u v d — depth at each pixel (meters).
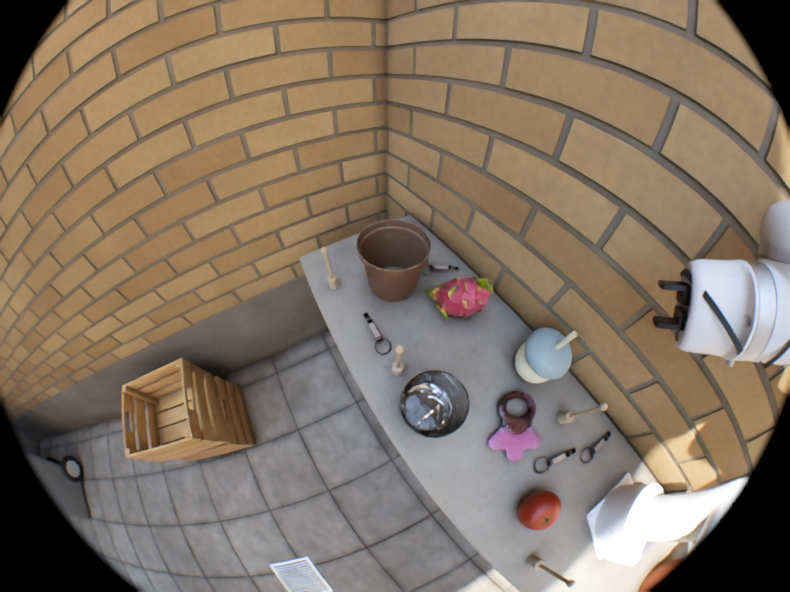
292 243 0.653
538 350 0.271
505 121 0.274
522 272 0.368
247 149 0.409
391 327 0.396
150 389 0.482
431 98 0.374
